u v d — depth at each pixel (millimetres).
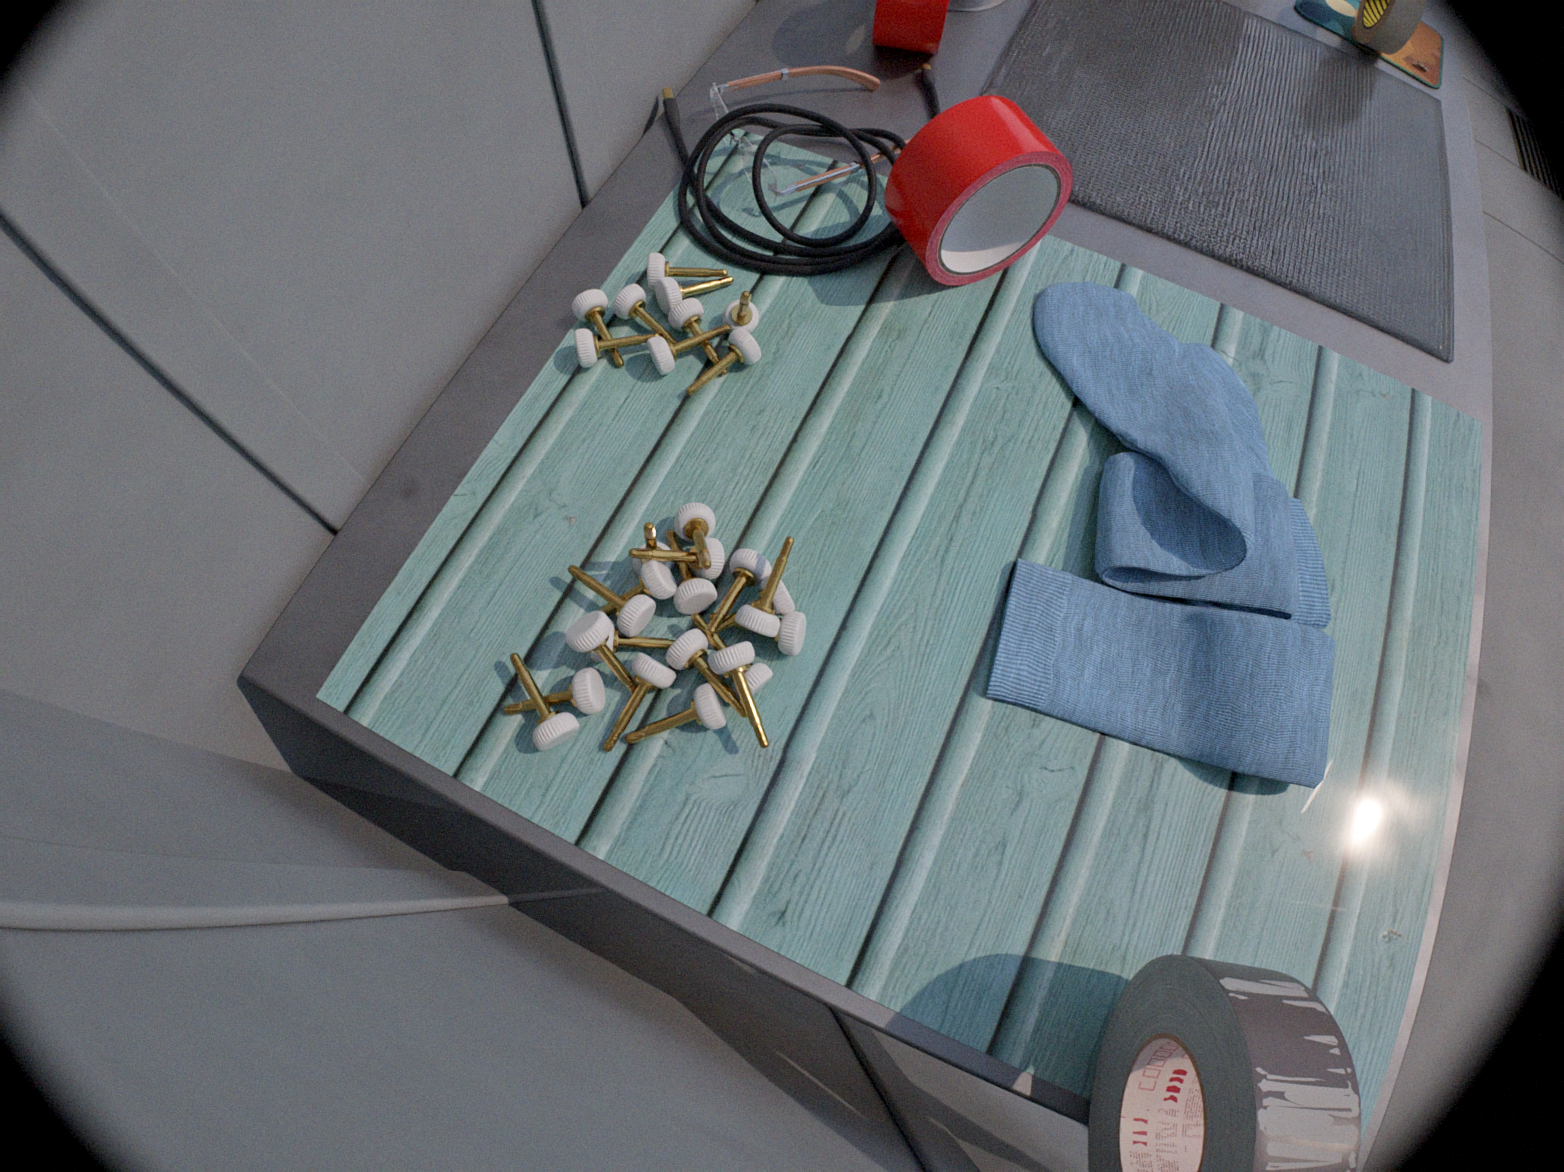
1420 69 637
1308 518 429
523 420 477
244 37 278
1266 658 377
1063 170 448
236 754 458
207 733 426
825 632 423
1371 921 359
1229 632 387
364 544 446
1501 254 1741
